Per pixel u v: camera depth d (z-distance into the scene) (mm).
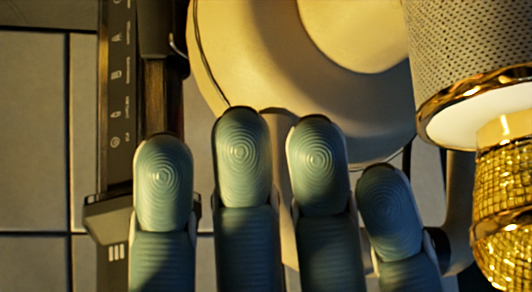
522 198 310
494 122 330
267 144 225
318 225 222
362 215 208
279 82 484
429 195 759
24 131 665
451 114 328
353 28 478
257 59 483
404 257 209
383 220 205
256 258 226
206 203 693
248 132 221
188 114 714
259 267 226
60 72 691
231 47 489
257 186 227
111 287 495
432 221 751
